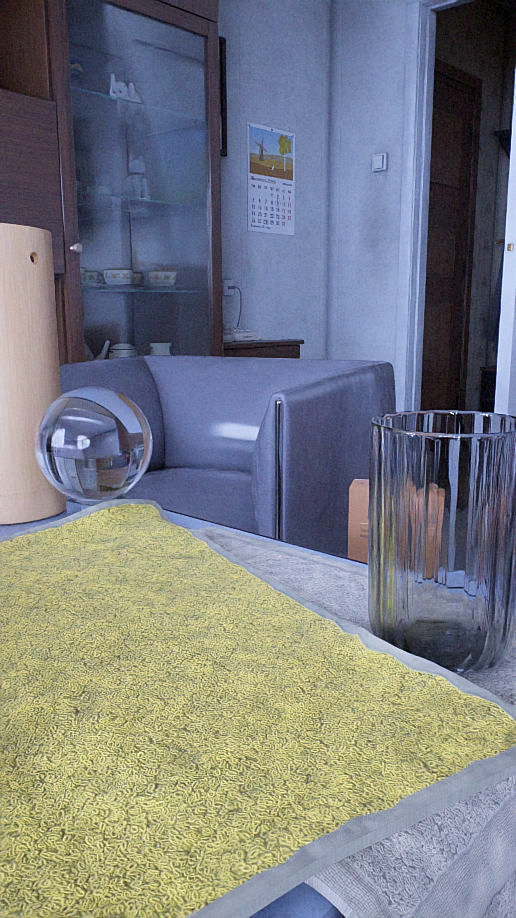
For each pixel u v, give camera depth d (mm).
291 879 192
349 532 732
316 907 193
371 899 192
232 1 2850
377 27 3141
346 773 231
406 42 3050
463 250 4432
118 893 192
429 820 219
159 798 224
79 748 250
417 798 218
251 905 186
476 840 225
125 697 280
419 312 3286
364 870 199
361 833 204
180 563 425
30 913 186
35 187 1875
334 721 263
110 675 297
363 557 733
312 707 273
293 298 3352
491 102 4435
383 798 218
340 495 1375
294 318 3377
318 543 1282
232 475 1594
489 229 4637
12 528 522
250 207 3071
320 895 197
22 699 280
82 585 392
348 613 366
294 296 3356
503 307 2050
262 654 314
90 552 446
